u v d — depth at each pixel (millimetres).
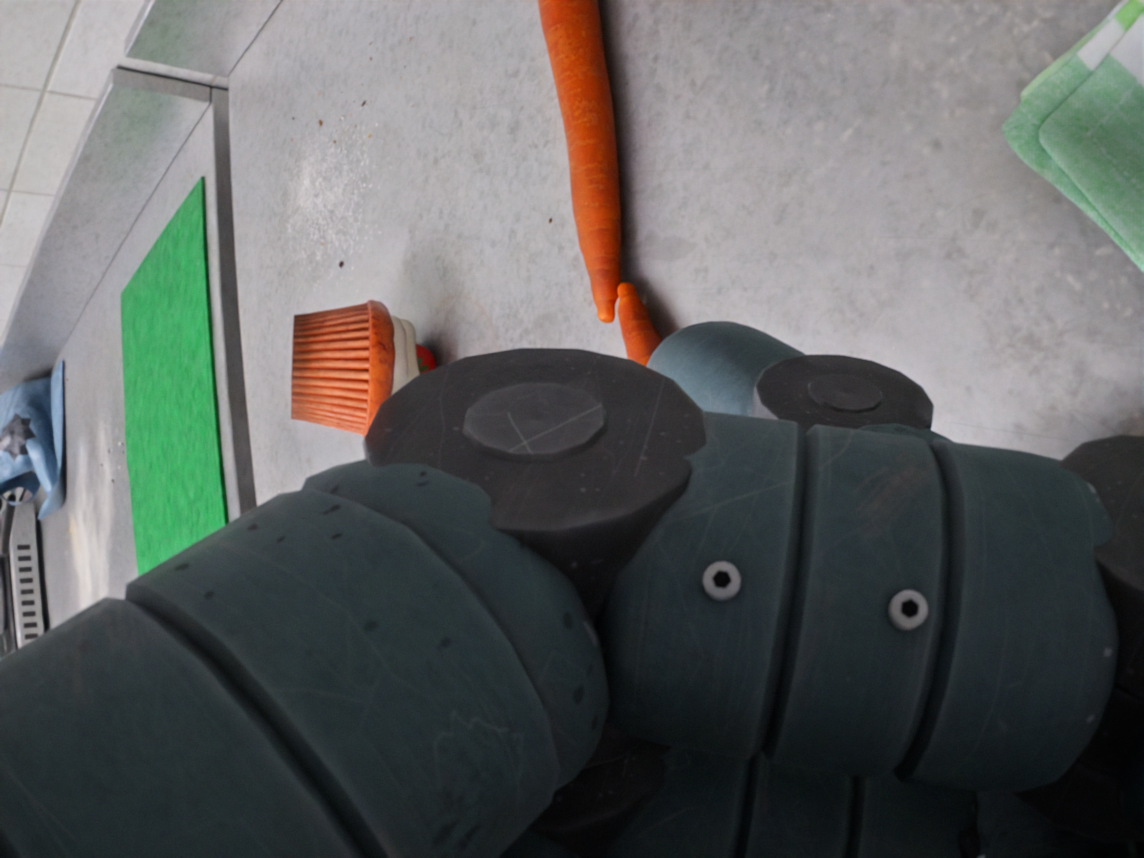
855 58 282
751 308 316
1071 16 225
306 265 588
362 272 529
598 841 80
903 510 59
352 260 539
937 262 262
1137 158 201
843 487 61
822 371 150
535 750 55
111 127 751
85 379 1122
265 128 654
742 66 318
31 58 652
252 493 692
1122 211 202
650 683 62
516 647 56
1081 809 61
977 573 56
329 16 578
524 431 67
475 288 441
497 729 52
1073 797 61
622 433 68
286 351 610
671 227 345
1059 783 61
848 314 286
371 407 428
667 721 63
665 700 62
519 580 57
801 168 300
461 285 451
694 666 60
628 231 363
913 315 269
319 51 587
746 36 316
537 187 406
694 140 336
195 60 690
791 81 302
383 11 520
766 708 60
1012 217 243
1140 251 199
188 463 760
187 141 805
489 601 56
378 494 61
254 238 661
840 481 62
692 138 337
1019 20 237
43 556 1411
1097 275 224
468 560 56
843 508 60
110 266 1026
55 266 992
